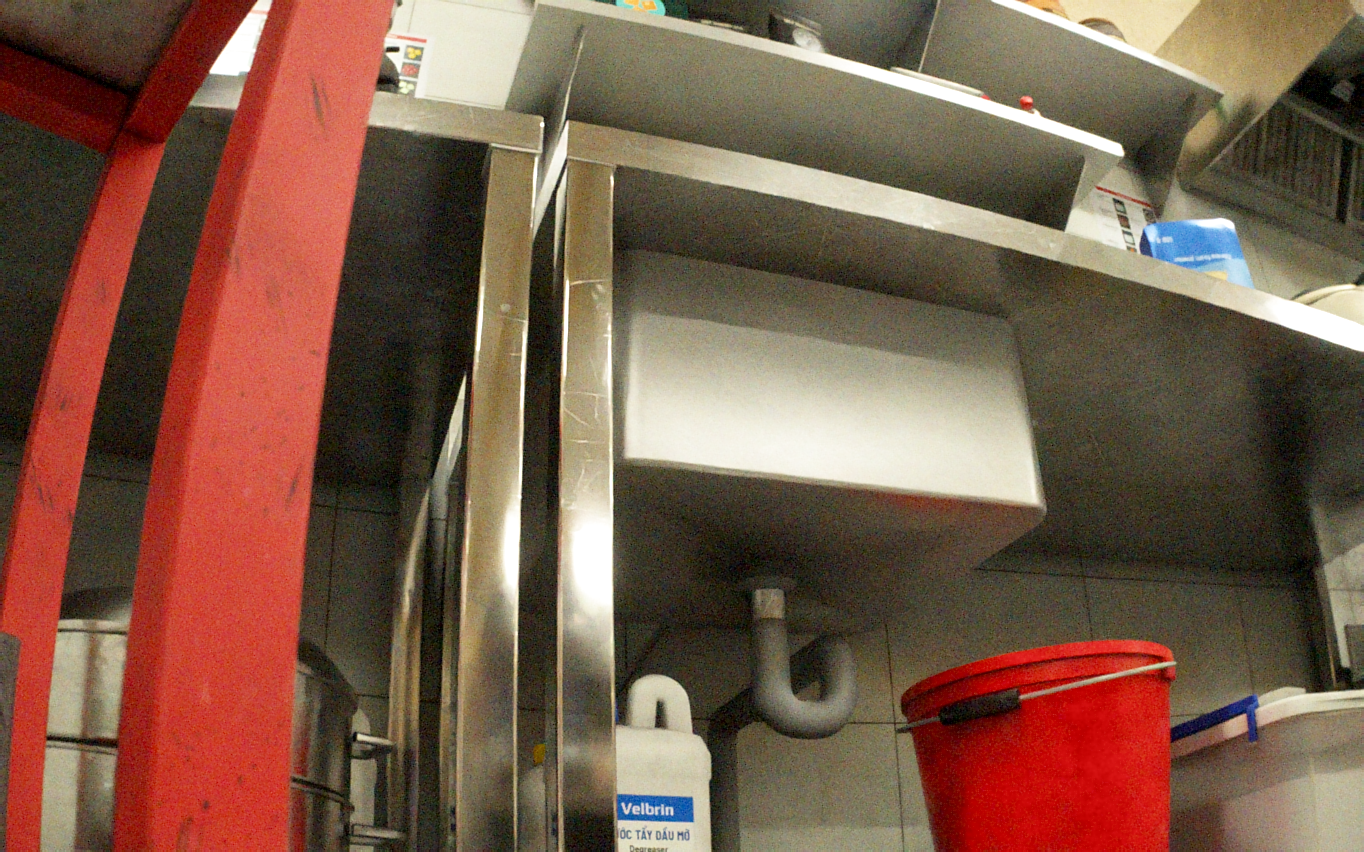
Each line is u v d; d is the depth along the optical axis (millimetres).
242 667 246
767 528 1052
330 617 1368
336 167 319
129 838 225
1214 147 2305
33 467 557
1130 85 2200
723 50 1690
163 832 216
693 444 940
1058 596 1764
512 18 1931
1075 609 1764
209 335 271
